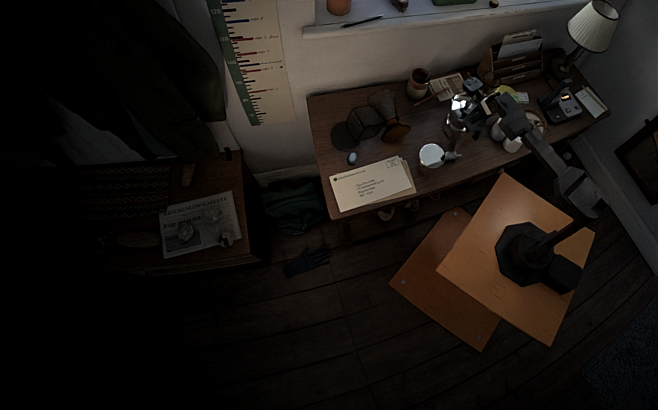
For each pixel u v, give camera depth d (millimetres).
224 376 646
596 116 1232
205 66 646
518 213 955
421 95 1086
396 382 817
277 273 1045
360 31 878
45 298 507
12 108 432
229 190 924
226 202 883
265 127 1045
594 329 1097
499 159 995
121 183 761
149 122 649
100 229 622
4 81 393
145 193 780
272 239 1153
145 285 777
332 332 922
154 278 815
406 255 1273
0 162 449
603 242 1490
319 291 1043
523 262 764
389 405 736
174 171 890
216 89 732
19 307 413
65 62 430
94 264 536
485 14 1073
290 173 1336
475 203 1567
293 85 957
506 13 1118
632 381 870
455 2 1054
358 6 937
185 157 798
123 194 738
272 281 1012
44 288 532
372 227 1215
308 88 998
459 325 1050
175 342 667
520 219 939
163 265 646
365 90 1077
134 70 551
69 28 421
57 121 543
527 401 809
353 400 724
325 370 792
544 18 1323
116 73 530
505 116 765
